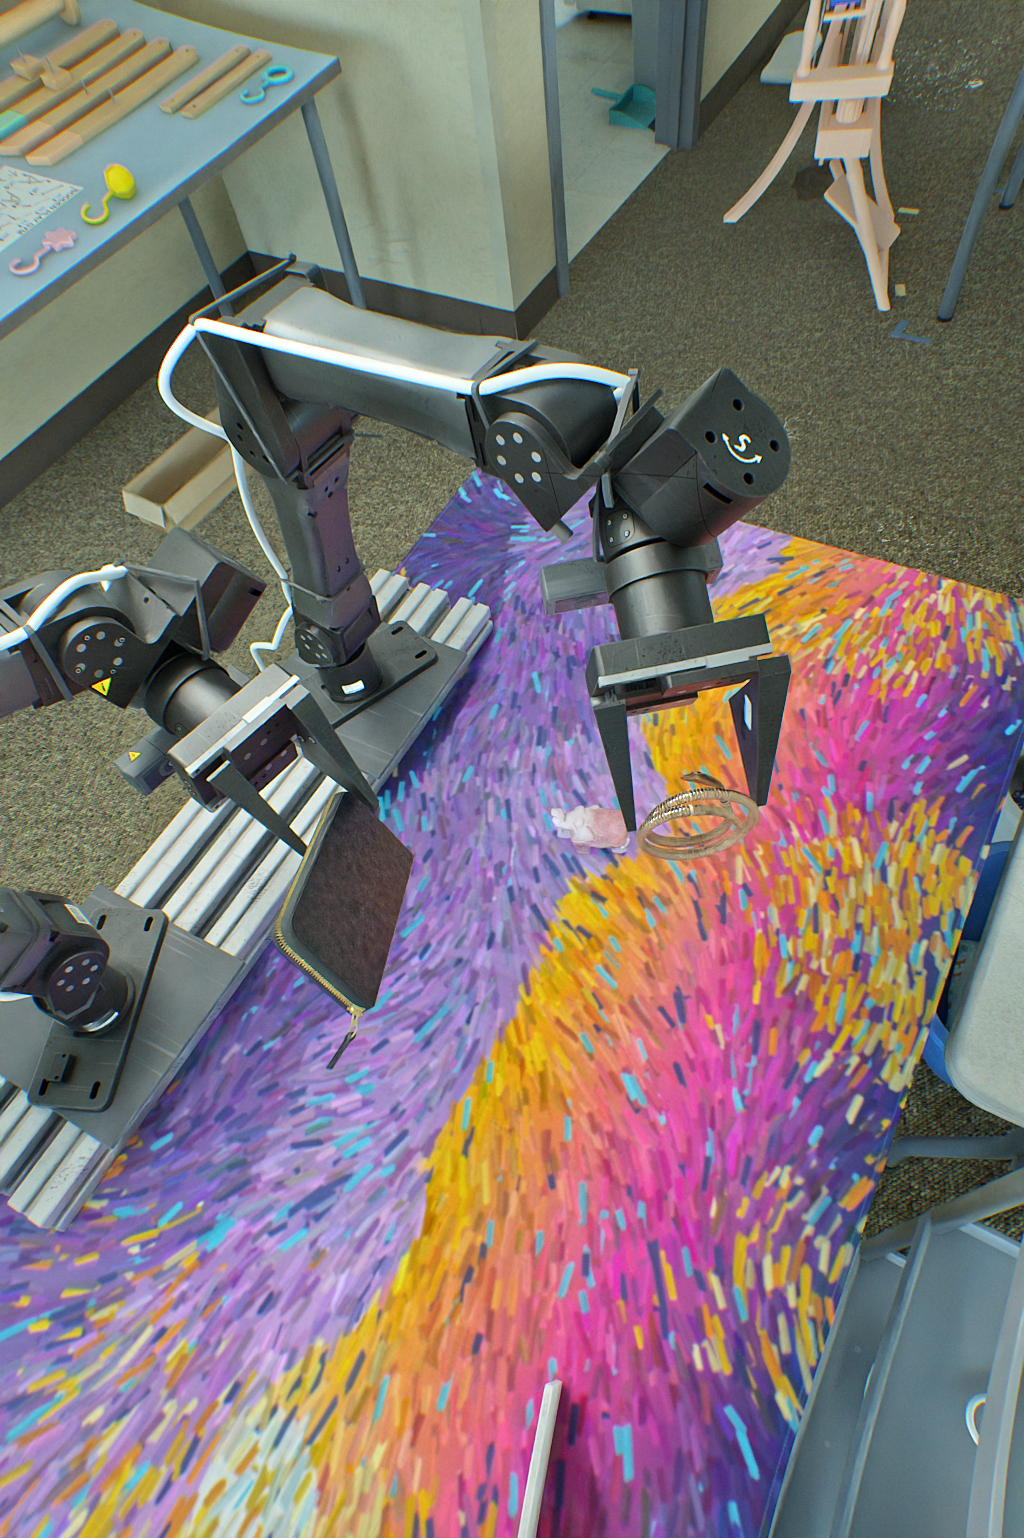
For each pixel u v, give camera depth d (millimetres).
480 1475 672
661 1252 737
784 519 2248
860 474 2305
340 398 587
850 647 1039
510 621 1108
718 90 3285
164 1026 826
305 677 1029
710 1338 703
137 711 2113
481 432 530
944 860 892
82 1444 707
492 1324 721
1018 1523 589
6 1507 697
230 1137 815
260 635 2204
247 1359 724
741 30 3283
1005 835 1583
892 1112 776
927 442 2344
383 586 1111
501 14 2129
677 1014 836
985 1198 815
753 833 926
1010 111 2190
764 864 907
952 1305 940
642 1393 688
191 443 2488
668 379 2575
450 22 2112
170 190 1859
